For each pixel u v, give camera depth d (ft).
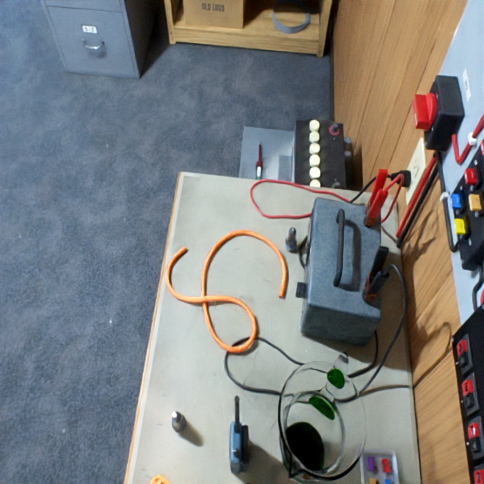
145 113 7.881
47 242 6.745
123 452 5.443
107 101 8.015
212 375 2.984
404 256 3.332
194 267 3.339
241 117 7.823
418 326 2.948
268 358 3.032
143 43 8.318
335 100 7.417
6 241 6.757
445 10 2.862
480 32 2.208
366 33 5.283
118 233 6.805
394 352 3.044
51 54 8.567
